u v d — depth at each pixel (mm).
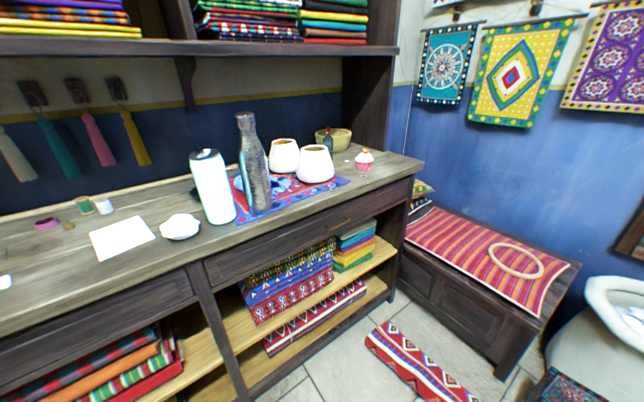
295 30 686
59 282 454
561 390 872
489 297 929
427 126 1488
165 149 849
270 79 971
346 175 865
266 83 968
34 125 651
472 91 1232
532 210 1174
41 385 509
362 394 996
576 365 899
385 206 965
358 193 797
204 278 599
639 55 778
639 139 853
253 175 584
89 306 473
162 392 682
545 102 1022
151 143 819
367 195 862
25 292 435
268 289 825
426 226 1235
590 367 853
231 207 608
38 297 425
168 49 516
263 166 591
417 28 1332
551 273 971
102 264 494
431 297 1213
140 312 532
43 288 442
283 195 740
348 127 1226
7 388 445
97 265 492
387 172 879
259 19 618
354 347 1163
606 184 949
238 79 902
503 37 1035
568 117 980
